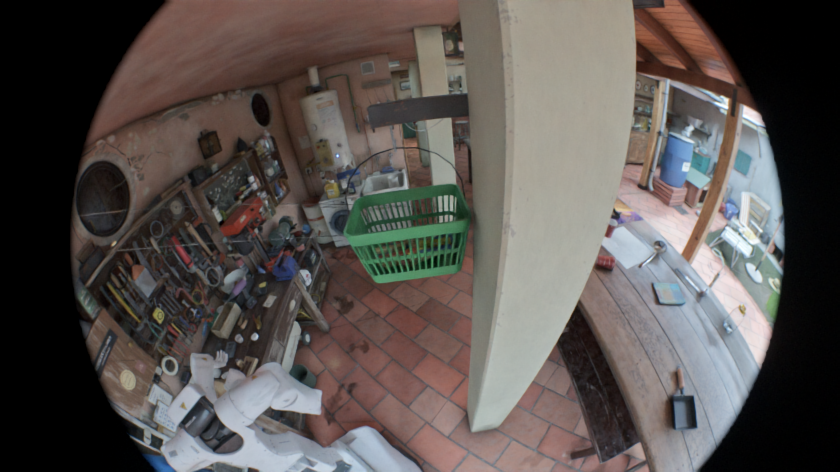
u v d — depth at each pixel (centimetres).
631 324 95.2
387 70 244.0
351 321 218.1
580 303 114.7
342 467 83.4
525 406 138.9
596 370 110.1
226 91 145.8
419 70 144.9
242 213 146.5
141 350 52.2
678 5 45.5
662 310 94.8
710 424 35.2
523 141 24.2
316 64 197.1
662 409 56.2
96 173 40.0
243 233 146.3
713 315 77.1
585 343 126.0
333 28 93.3
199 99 116.0
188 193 118.0
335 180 318.8
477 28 23.0
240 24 45.5
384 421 142.5
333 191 267.4
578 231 32.5
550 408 133.2
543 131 23.5
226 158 159.9
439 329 203.0
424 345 191.8
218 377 95.4
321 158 243.0
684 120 355.3
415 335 200.5
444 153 184.5
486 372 59.9
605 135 23.6
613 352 87.0
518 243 32.8
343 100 260.4
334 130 236.4
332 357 187.8
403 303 230.1
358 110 270.6
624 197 338.6
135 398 37.1
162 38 22.3
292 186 283.4
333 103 222.8
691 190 280.9
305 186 321.6
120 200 61.0
